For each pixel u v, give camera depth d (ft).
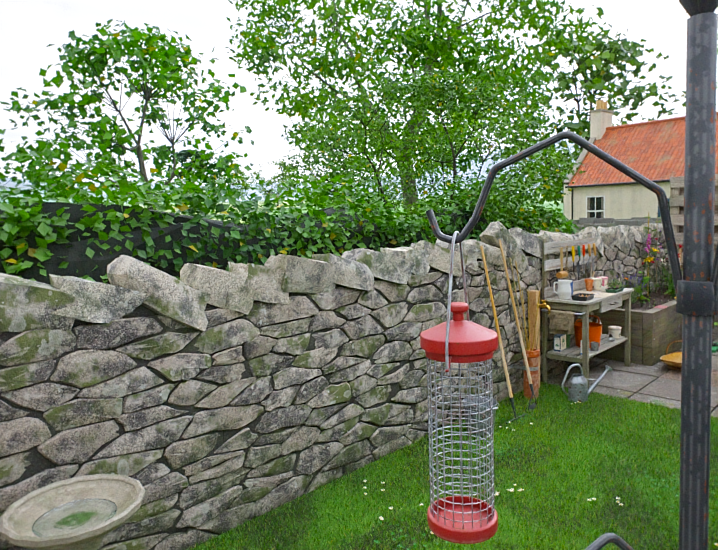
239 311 9.512
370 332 11.875
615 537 1.604
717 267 1.583
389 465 11.733
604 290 18.165
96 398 7.963
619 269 21.596
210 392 9.286
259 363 9.914
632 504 10.023
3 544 7.168
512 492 10.479
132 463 8.316
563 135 1.762
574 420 14.111
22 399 7.301
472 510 1.894
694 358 1.635
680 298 1.646
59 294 7.511
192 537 9.065
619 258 21.642
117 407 8.147
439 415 13.734
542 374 17.366
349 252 12.096
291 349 10.396
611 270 21.171
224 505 9.478
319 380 10.906
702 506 1.659
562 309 16.794
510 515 9.775
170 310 8.614
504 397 15.850
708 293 1.597
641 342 18.927
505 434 13.161
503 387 15.832
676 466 11.445
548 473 11.301
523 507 10.028
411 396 12.873
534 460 11.883
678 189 25.482
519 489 10.577
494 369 15.504
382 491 10.756
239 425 9.629
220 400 9.330
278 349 10.177
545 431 13.256
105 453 8.073
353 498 10.479
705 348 1.625
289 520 9.815
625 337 18.758
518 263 16.056
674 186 25.427
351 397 11.619
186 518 8.986
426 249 13.183
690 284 1.614
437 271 13.559
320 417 10.938
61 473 7.641
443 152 28.671
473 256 14.479
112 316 8.101
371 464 11.854
